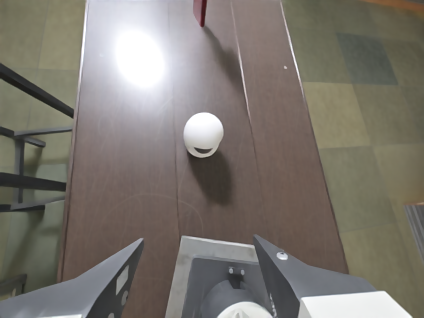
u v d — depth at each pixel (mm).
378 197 1302
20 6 1105
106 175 289
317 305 65
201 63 385
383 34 1854
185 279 265
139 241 116
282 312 82
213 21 424
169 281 270
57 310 62
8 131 724
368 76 1630
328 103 1439
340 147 1348
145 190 296
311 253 328
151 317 254
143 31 375
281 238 323
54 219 862
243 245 296
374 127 1478
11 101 956
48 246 831
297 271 84
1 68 417
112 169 294
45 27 1103
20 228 827
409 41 1924
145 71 352
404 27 1975
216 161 335
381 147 1436
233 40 422
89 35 347
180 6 414
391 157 1431
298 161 373
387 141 1467
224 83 385
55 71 1047
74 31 1137
